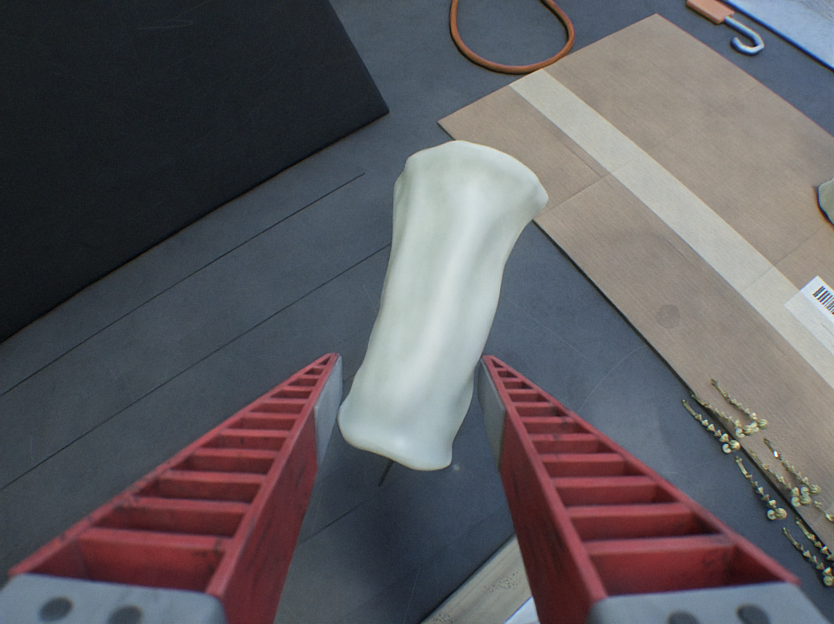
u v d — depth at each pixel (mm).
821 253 389
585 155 459
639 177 442
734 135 455
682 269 396
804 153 438
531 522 103
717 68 500
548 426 127
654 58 514
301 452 119
